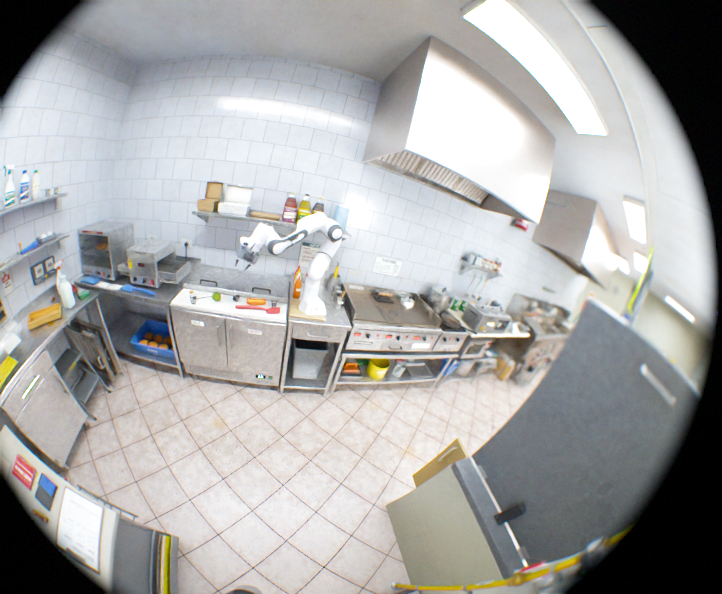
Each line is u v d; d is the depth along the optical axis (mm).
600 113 367
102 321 1137
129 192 1438
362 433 1695
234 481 1045
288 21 726
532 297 2965
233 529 719
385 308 2075
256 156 1602
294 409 1793
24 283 469
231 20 641
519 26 254
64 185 718
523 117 921
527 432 512
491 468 612
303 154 1665
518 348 2569
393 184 1895
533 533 231
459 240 2264
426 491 816
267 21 711
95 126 792
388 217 2031
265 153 1605
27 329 436
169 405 1383
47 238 616
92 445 684
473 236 2272
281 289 1838
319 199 1860
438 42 680
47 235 624
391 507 1015
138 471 769
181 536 522
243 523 782
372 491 1188
